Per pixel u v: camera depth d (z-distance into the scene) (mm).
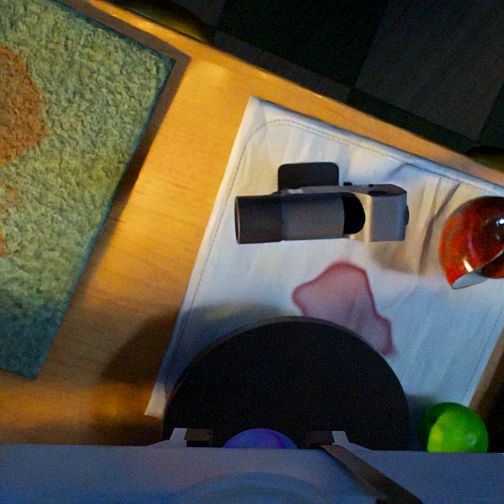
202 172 522
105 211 515
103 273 533
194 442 249
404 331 578
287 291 556
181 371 562
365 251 555
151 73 493
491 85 1451
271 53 1378
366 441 551
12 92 486
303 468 198
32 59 481
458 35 1414
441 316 579
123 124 500
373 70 1412
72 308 537
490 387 604
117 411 566
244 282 549
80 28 479
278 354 521
